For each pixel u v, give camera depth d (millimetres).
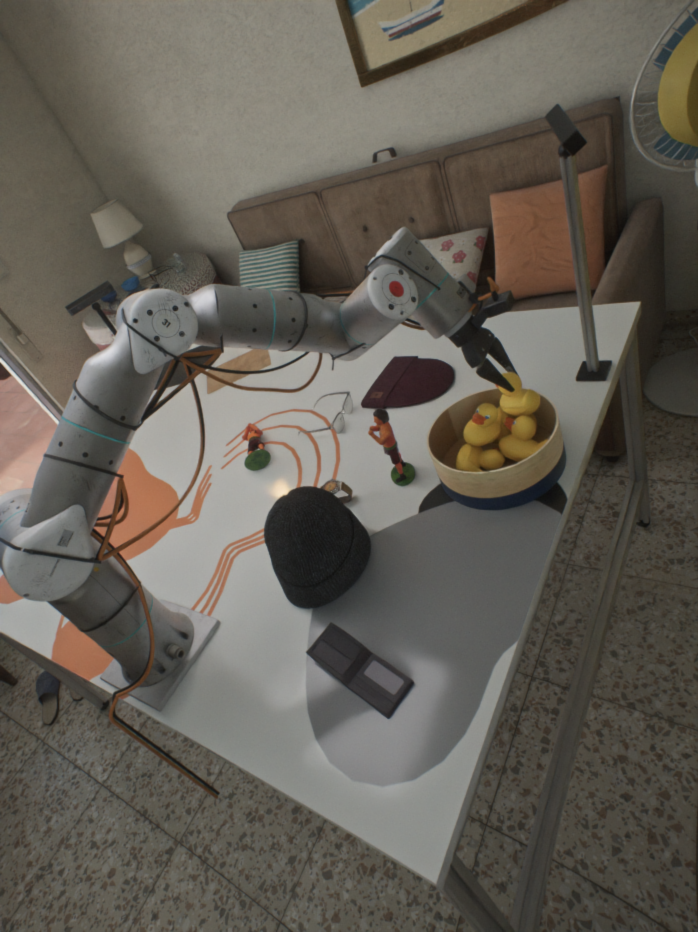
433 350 1601
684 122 1071
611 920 1265
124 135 3217
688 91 1036
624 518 1661
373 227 2615
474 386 1412
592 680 1403
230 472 1558
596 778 1432
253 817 1686
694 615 1614
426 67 2247
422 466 1277
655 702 1500
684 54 1035
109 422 861
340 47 2347
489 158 2167
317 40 2372
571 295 2165
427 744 849
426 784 812
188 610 1220
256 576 1232
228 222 3296
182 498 1039
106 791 1939
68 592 889
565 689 1603
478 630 945
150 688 1110
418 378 1495
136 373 864
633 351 1445
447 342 1602
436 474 1242
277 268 2890
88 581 980
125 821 1836
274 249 2900
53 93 3259
